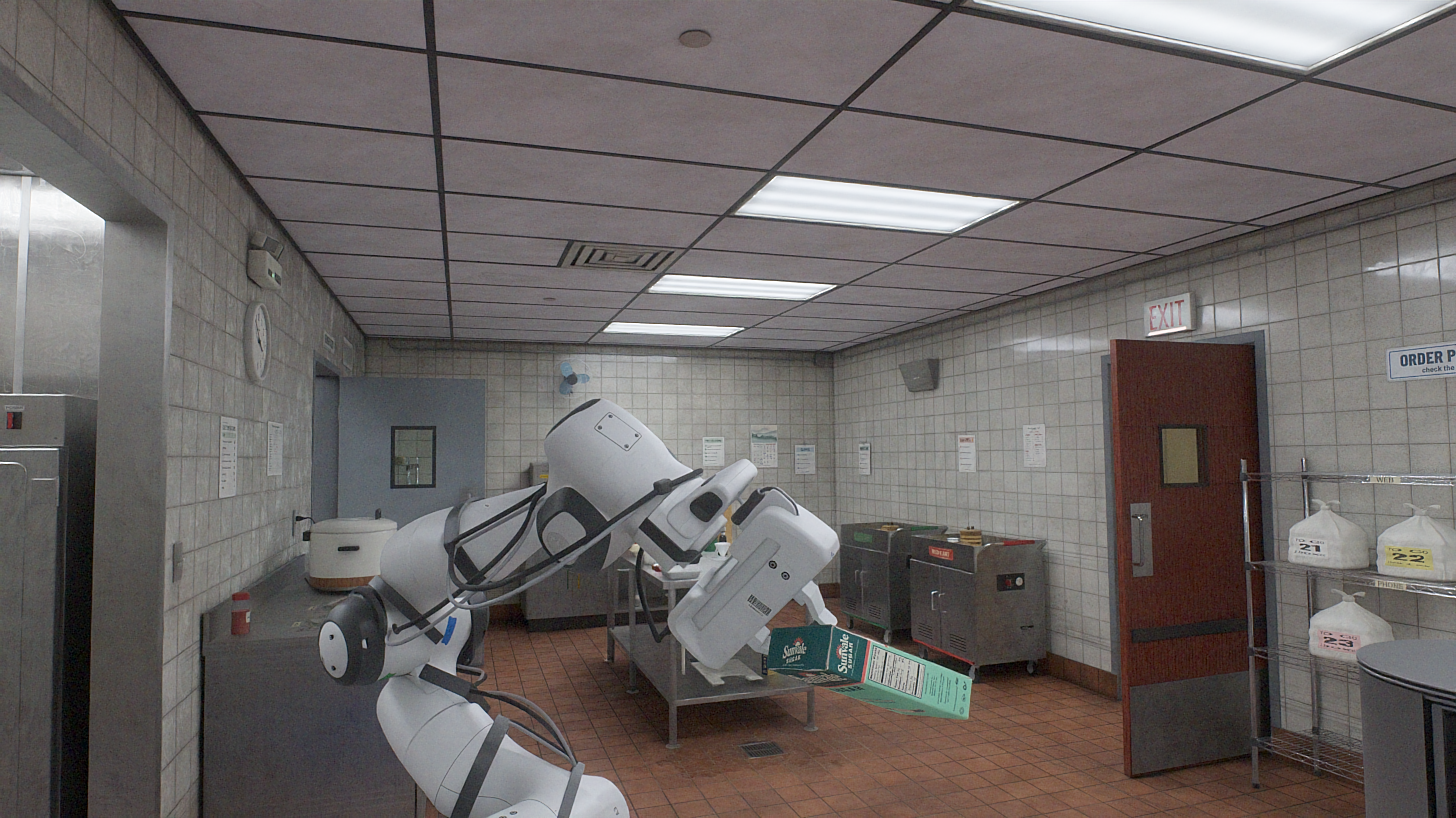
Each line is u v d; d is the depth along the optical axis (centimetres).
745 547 74.3
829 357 871.5
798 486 851.7
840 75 235.5
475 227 386.4
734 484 72.6
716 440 825.7
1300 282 384.2
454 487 588.1
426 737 97.4
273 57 220.0
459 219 373.1
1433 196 330.1
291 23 202.8
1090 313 514.8
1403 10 202.8
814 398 863.2
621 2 196.0
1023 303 576.8
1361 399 357.2
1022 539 575.9
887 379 761.0
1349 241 362.4
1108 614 498.2
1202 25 210.4
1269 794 351.2
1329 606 369.7
